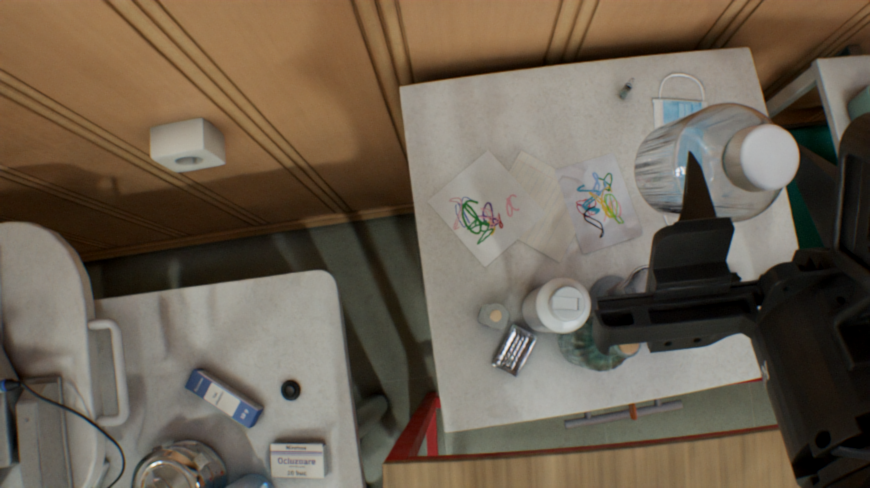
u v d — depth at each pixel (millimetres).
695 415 1430
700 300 213
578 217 686
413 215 1529
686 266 215
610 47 743
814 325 177
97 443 684
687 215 230
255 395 842
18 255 721
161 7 512
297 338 853
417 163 703
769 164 243
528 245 684
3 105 621
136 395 845
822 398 164
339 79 733
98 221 1202
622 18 667
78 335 701
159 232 1396
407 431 875
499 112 710
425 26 633
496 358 654
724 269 211
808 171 253
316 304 860
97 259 1525
